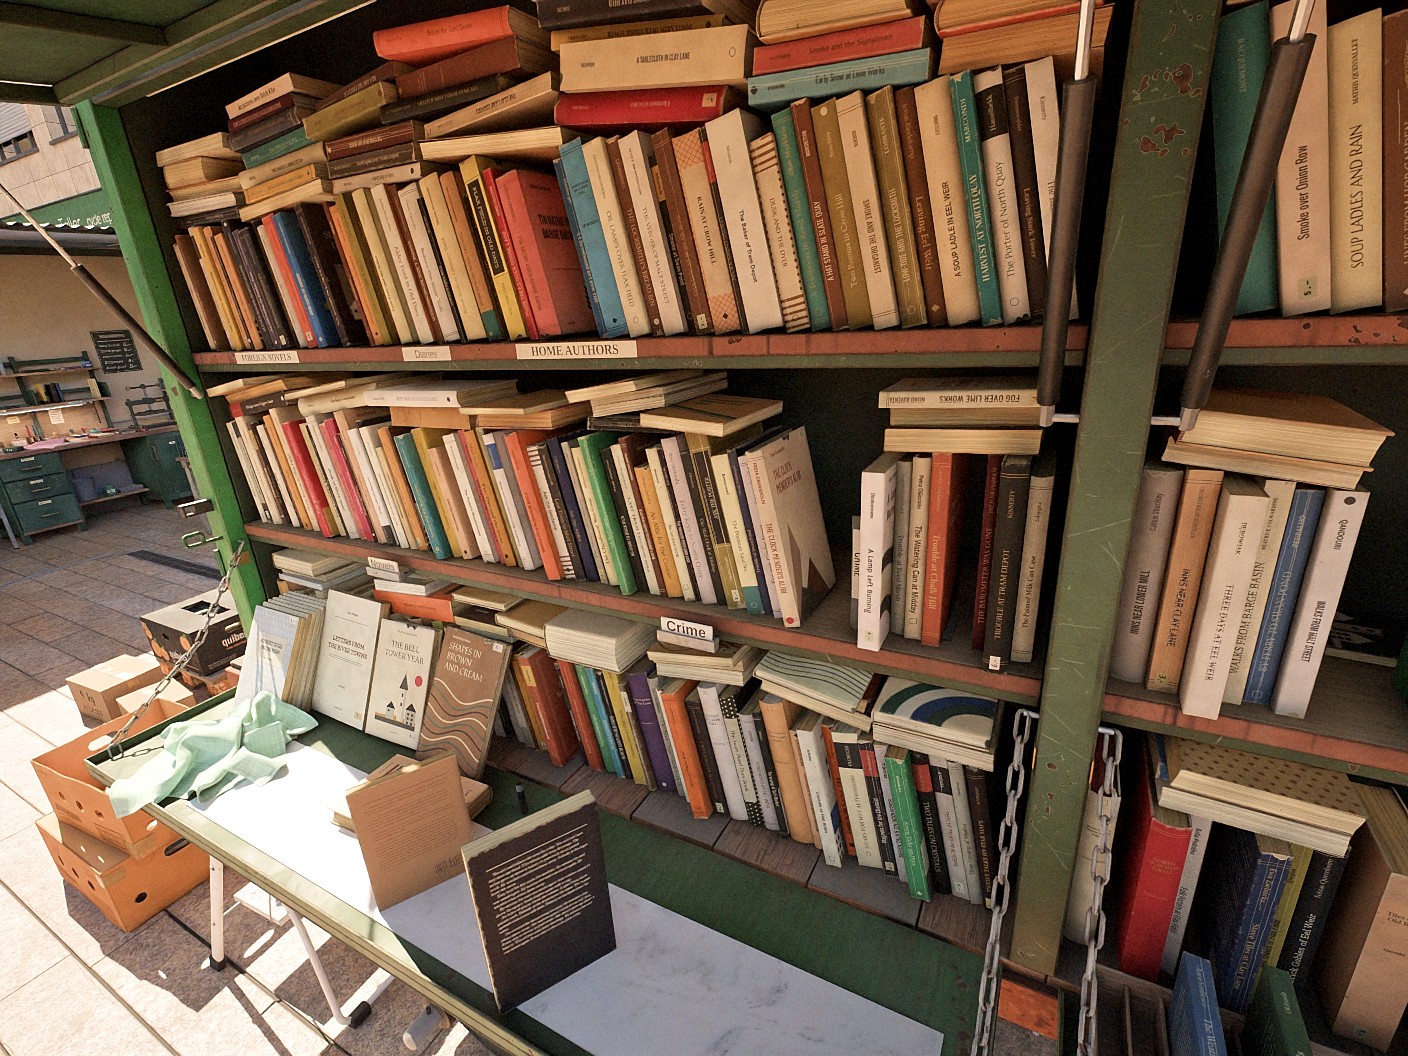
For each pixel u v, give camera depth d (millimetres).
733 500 801
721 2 665
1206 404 553
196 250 1169
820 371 979
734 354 714
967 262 598
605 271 780
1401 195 459
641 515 877
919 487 691
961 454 724
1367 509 730
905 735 791
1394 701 601
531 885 693
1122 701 634
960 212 589
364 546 1186
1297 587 568
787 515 791
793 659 852
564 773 1100
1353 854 660
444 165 905
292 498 1297
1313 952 655
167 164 1144
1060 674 619
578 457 904
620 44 687
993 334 587
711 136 667
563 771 1105
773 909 823
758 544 805
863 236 629
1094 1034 559
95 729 2341
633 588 920
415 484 1066
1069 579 589
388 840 832
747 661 907
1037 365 582
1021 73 542
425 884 875
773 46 621
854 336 647
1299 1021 544
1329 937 687
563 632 987
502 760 1141
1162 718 621
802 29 592
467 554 1085
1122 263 499
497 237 842
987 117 556
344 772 1119
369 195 938
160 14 826
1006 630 661
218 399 1299
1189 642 612
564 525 951
